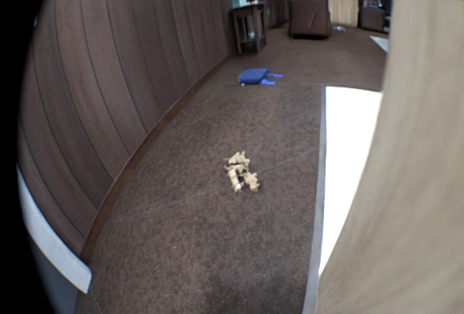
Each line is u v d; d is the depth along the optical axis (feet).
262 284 1.568
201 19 4.707
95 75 1.651
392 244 0.272
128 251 1.670
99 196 1.884
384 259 0.292
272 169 2.667
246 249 1.855
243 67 6.020
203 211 2.233
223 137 3.326
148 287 1.385
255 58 6.621
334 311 0.612
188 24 4.169
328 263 1.122
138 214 2.156
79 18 0.848
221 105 4.228
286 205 2.225
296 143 3.009
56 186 0.759
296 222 2.046
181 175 2.728
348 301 0.463
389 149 0.358
